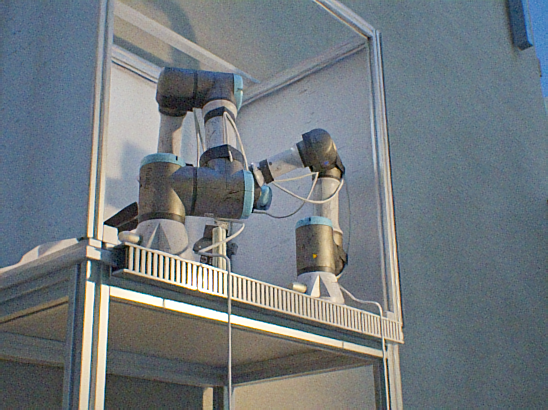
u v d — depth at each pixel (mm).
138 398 2021
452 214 3701
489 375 3600
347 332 1642
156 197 1432
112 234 1234
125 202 2080
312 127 2199
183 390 2145
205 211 1475
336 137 2138
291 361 1964
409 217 3369
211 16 2636
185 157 2314
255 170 1922
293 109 2271
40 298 1260
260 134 2344
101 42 1312
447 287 3487
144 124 2211
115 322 1590
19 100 1436
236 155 1518
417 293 3267
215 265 1646
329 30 3221
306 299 1530
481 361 3572
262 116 2359
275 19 2931
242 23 2763
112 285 1221
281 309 1460
